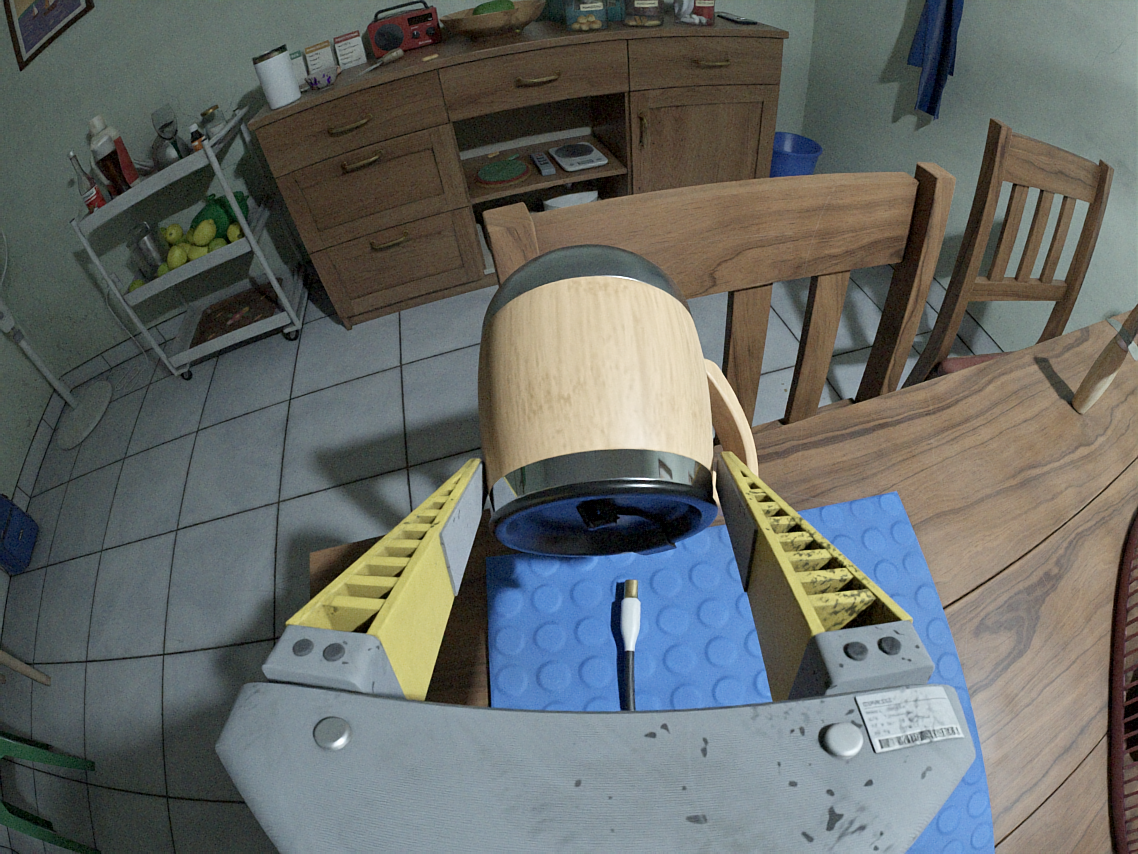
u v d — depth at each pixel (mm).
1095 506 285
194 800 793
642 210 336
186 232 1518
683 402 160
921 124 1225
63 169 1095
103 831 675
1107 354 287
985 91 902
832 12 1329
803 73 1651
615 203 339
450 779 57
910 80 1171
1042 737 197
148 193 1081
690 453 156
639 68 1210
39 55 676
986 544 292
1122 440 314
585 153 1552
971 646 252
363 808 52
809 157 1653
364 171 1272
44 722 845
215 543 1225
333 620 103
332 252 1433
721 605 296
